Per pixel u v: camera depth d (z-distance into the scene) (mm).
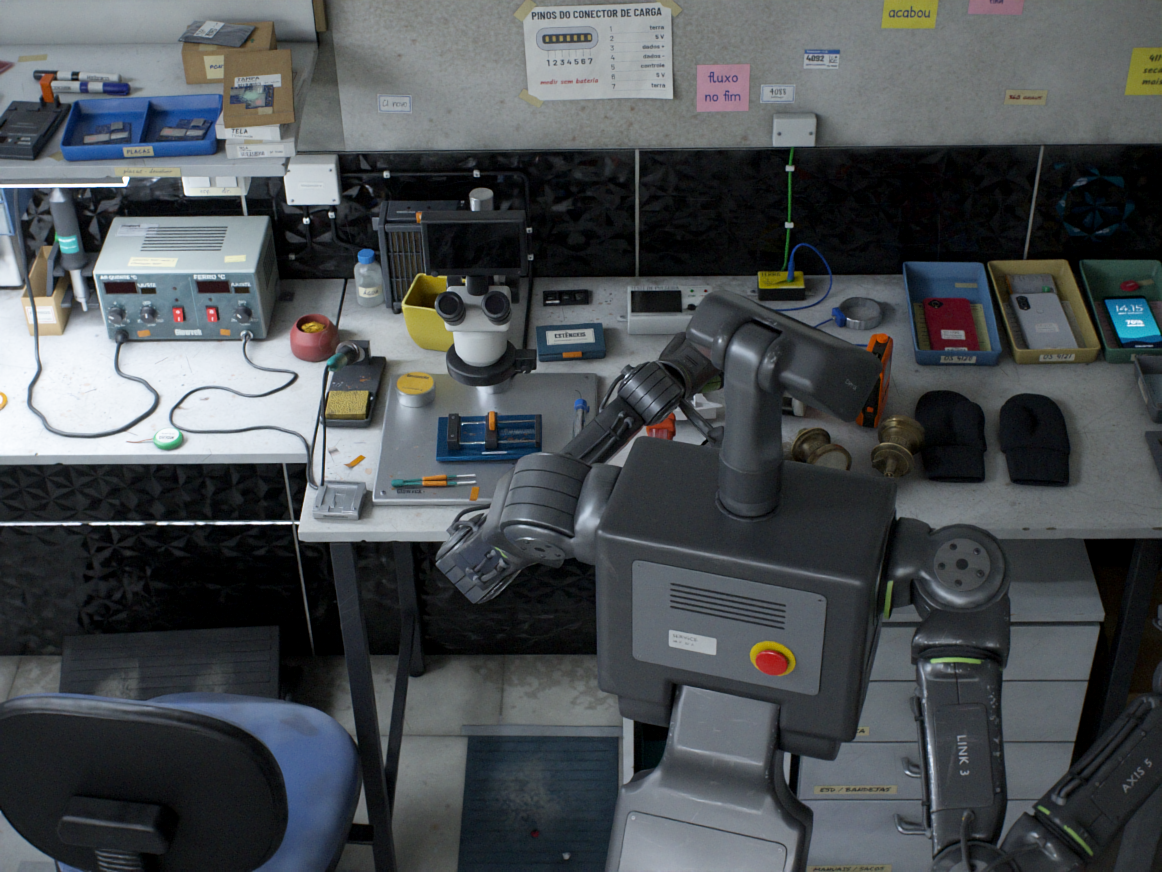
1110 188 2802
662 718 2027
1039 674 2653
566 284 2900
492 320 2365
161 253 2753
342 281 2919
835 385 1755
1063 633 2601
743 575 1846
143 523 3262
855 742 2753
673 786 2017
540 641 3428
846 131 2756
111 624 3418
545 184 2815
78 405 2687
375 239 2882
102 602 3384
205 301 2750
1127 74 2690
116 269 2723
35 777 2317
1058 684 2665
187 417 2660
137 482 3202
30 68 2611
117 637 3299
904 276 2854
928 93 2714
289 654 3460
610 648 1967
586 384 2682
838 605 1833
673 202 2830
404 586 3275
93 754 2265
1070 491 2498
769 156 2777
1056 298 2821
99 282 2731
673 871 2016
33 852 3123
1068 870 1744
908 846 2898
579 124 2756
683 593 1883
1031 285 2859
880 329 2791
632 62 2690
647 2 2631
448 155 2786
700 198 2826
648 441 1976
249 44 2546
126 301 2752
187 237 2785
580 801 3180
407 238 2759
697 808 2011
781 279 2852
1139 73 2688
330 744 2696
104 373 2746
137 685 3252
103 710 2237
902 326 2796
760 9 2635
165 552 3303
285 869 2526
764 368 1750
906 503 2486
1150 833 2671
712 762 1997
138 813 2279
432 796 3199
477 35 2667
